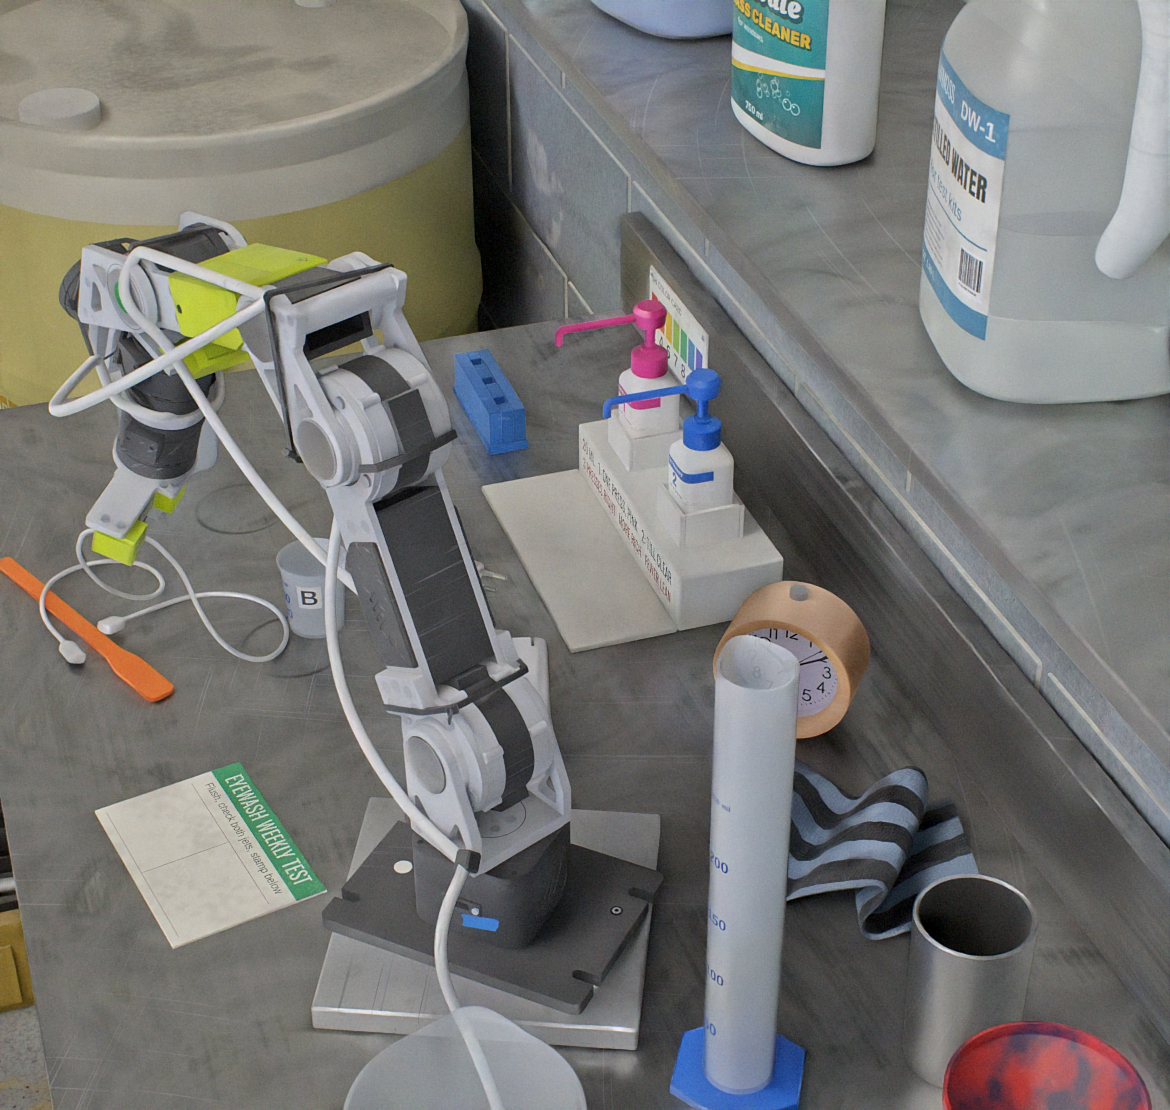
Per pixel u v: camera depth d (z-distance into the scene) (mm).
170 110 2220
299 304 1211
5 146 2134
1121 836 1304
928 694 1543
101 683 1594
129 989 1338
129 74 2302
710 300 1878
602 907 1356
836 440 1685
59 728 1551
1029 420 921
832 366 970
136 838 1450
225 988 1338
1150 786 1318
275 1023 1314
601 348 2015
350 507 1257
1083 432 913
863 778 1502
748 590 1644
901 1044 1298
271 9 2463
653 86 1231
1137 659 781
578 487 1804
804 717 1534
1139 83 822
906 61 1261
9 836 1455
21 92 2263
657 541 1658
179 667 1610
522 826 1320
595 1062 1287
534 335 2036
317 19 2436
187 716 1562
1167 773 1287
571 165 2235
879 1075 1277
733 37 1167
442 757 1265
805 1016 1317
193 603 1678
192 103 2235
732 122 1187
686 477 1624
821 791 1469
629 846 1416
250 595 1680
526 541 1737
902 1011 1320
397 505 1256
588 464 1795
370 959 1332
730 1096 1255
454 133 2305
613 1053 1293
